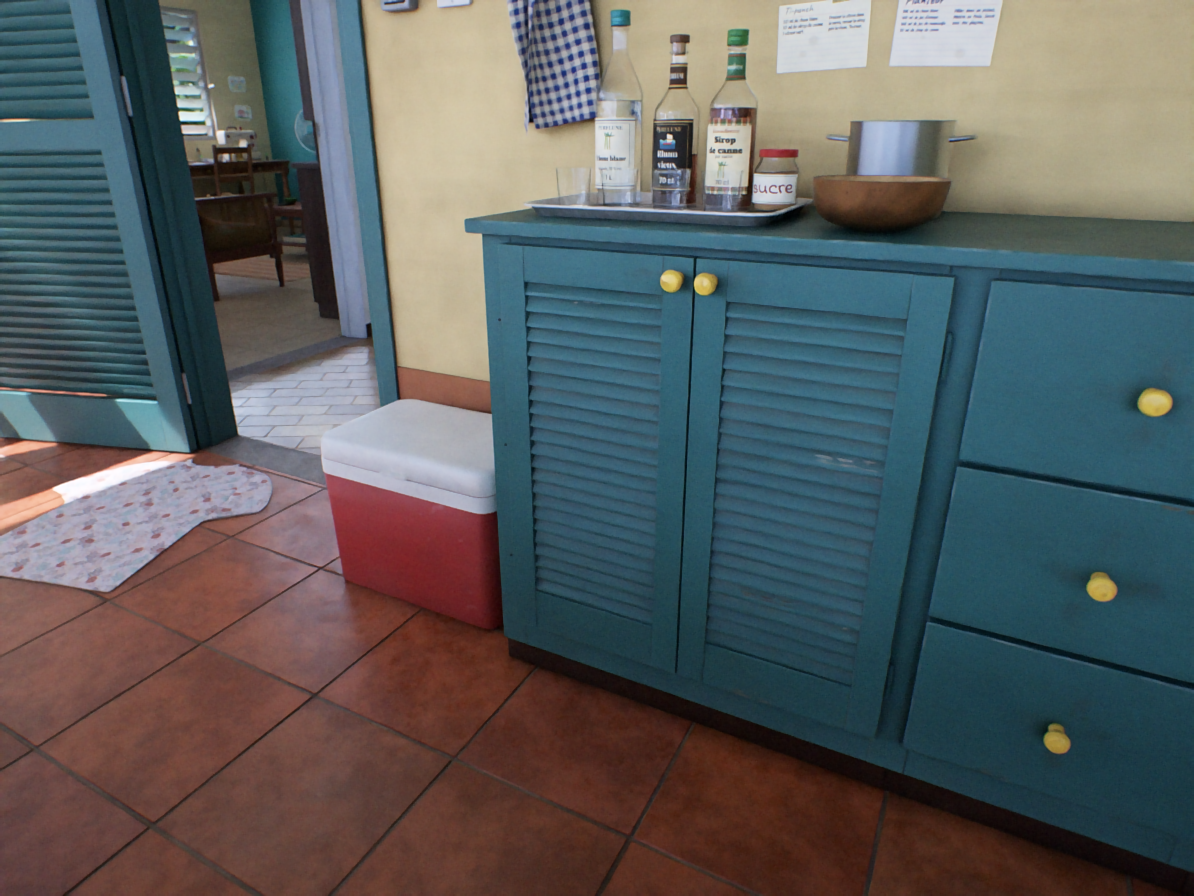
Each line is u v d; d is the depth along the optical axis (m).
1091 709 0.977
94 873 1.077
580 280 1.128
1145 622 0.912
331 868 1.084
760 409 1.071
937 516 1.011
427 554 1.612
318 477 2.325
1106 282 0.836
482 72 1.582
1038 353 0.873
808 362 1.017
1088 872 1.065
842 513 1.057
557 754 1.283
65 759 1.274
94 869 1.081
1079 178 1.157
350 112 1.779
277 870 1.081
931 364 0.932
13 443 2.597
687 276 1.046
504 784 1.224
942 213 1.223
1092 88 1.113
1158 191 1.116
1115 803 1.002
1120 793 0.994
